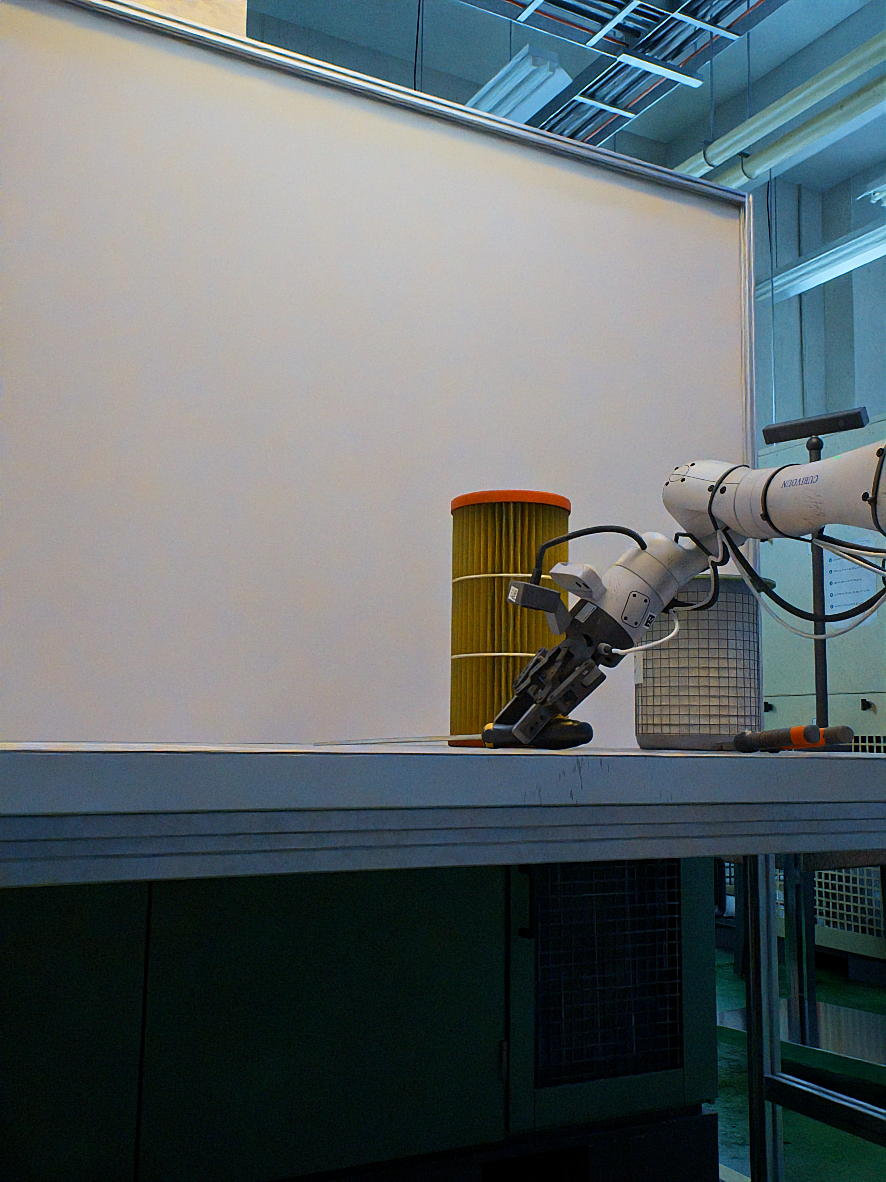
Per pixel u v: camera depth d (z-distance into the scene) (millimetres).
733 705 1524
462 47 5823
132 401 1576
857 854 3321
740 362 2116
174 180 1638
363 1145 1710
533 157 1942
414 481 1769
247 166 1693
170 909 1613
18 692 1467
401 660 1726
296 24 5658
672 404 2029
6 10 1553
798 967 3064
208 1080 1613
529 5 4070
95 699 1511
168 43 1656
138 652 1544
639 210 2039
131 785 648
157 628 1559
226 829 681
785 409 6954
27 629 1480
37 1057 1513
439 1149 1766
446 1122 1776
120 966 1574
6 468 1489
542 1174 1994
